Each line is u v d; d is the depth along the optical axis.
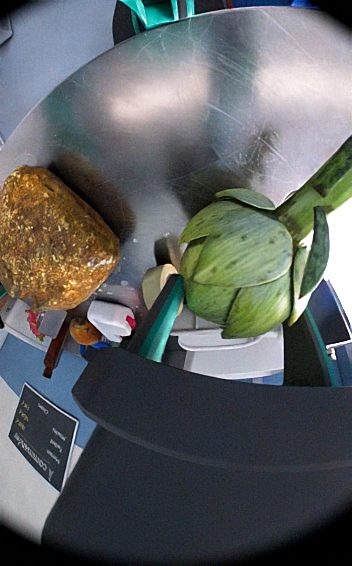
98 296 0.257
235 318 0.063
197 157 0.089
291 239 0.056
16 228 0.074
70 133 0.077
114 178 0.107
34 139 0.075
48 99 0.053
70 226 0.097
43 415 0.344
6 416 0.327
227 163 0.088
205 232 0.071
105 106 0.064
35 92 0.375
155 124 0.074
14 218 0.071
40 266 0.089
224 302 0.067
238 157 0.083
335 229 0.098
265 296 0.056
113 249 0.130
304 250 0.055
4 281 0.088
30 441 0.257
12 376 0.492
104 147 0.088
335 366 0.252
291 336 0.069
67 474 0.190
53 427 0.311
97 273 0.123
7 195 0.066
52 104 0.056
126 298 0.245
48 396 0.412
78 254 0.105
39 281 0.094
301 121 0.050
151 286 0.141
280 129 0.060
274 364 0.196
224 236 0.061
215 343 0.233
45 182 0.084
